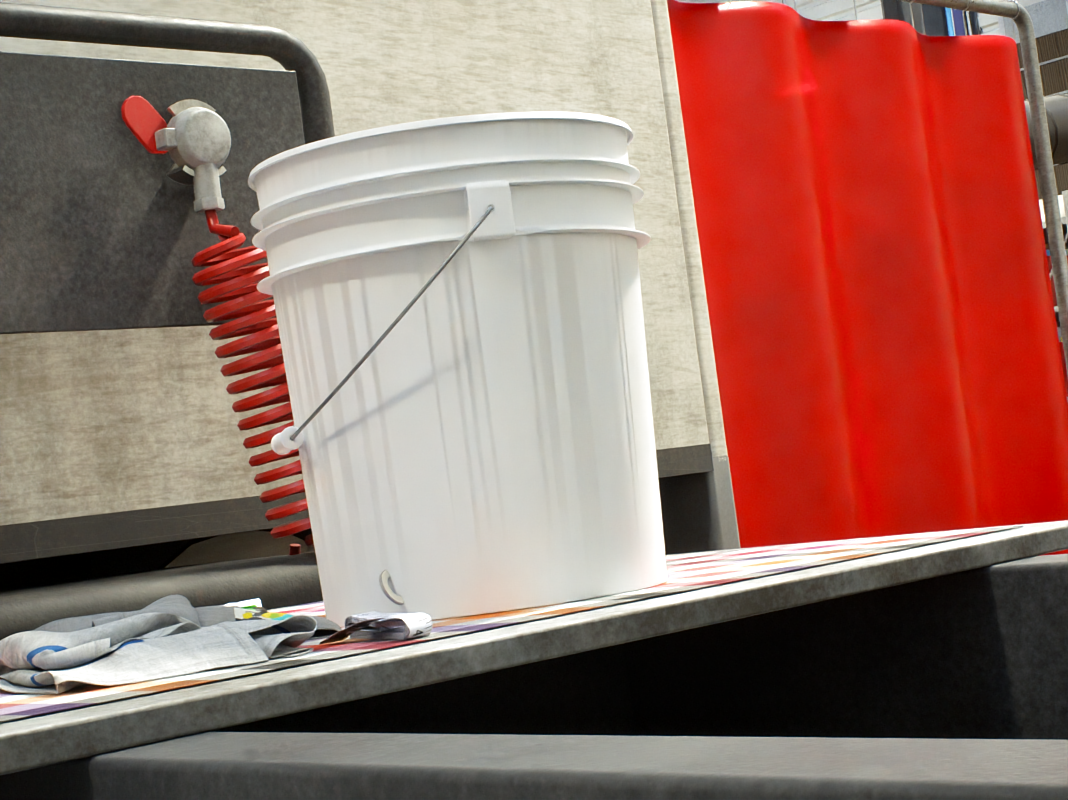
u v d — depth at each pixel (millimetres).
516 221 1380
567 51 2614
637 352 1458
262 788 854
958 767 612
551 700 1736
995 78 3788
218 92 2051
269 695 1044
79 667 1177
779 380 3211
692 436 2691
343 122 2336
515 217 1380
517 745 802
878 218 3487
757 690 1692
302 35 2310
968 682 1530
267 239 1474
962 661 1533
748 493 3141
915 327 3496
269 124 2092
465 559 1370
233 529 2159
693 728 1751
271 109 2096
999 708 1510
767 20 3276
